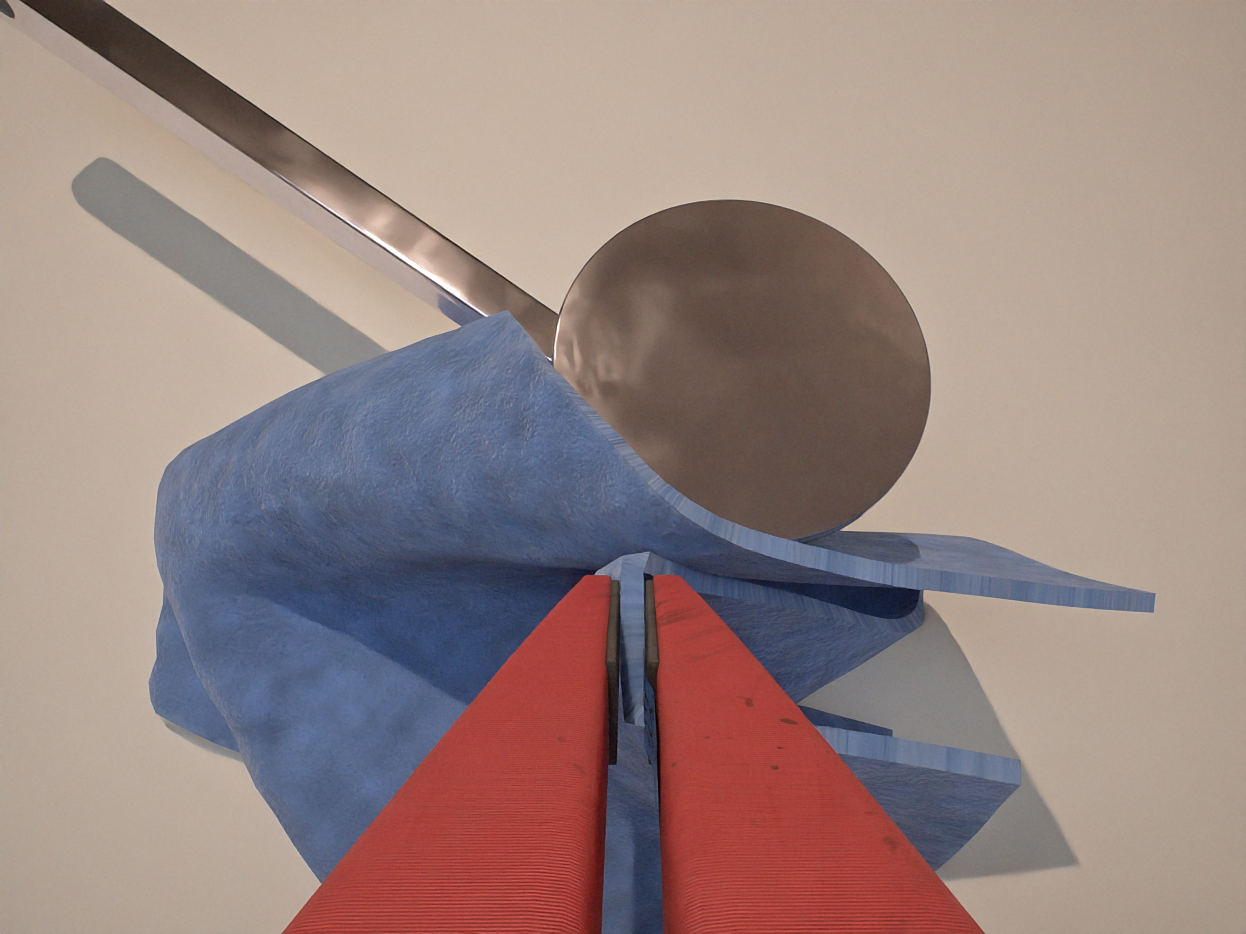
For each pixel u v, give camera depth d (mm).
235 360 248
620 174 278
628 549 151
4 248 254
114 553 229
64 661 219
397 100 281
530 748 88
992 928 215
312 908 67
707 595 155
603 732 95
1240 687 239
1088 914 218
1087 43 310
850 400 155
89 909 203
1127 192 290
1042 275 277
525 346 156
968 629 239
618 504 143
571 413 144
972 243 279
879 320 160
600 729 94
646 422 151
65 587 225
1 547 227
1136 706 236
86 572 227
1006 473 255
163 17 284
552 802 79
